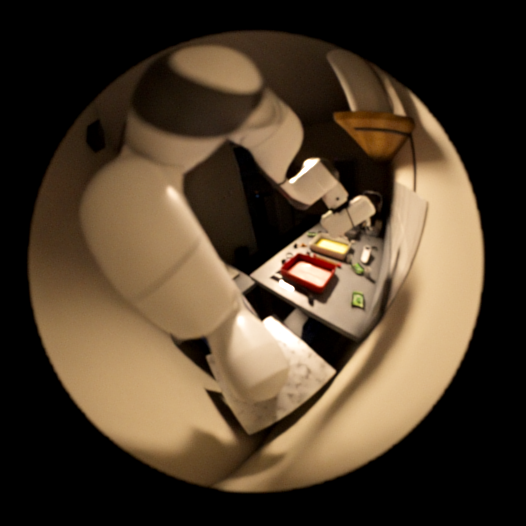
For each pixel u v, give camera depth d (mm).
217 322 131
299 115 1408
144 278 75
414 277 123
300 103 994
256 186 4086
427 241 90
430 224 79
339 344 464
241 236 2413
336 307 461
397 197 360
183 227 96
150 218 72
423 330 52
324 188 323
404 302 137
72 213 129
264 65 291
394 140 140
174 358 455
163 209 80
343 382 227
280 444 135
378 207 1045
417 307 85
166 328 108
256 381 128
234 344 170
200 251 112
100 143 191
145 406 114
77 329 77
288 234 3124
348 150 1669
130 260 66
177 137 55
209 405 345
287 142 164
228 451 123
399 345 90
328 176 291
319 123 1671
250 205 4271
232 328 193
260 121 120
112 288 305
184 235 96
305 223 3478
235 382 135
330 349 841
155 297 84
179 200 100
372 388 84
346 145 1630
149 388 179
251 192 4365
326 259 691
